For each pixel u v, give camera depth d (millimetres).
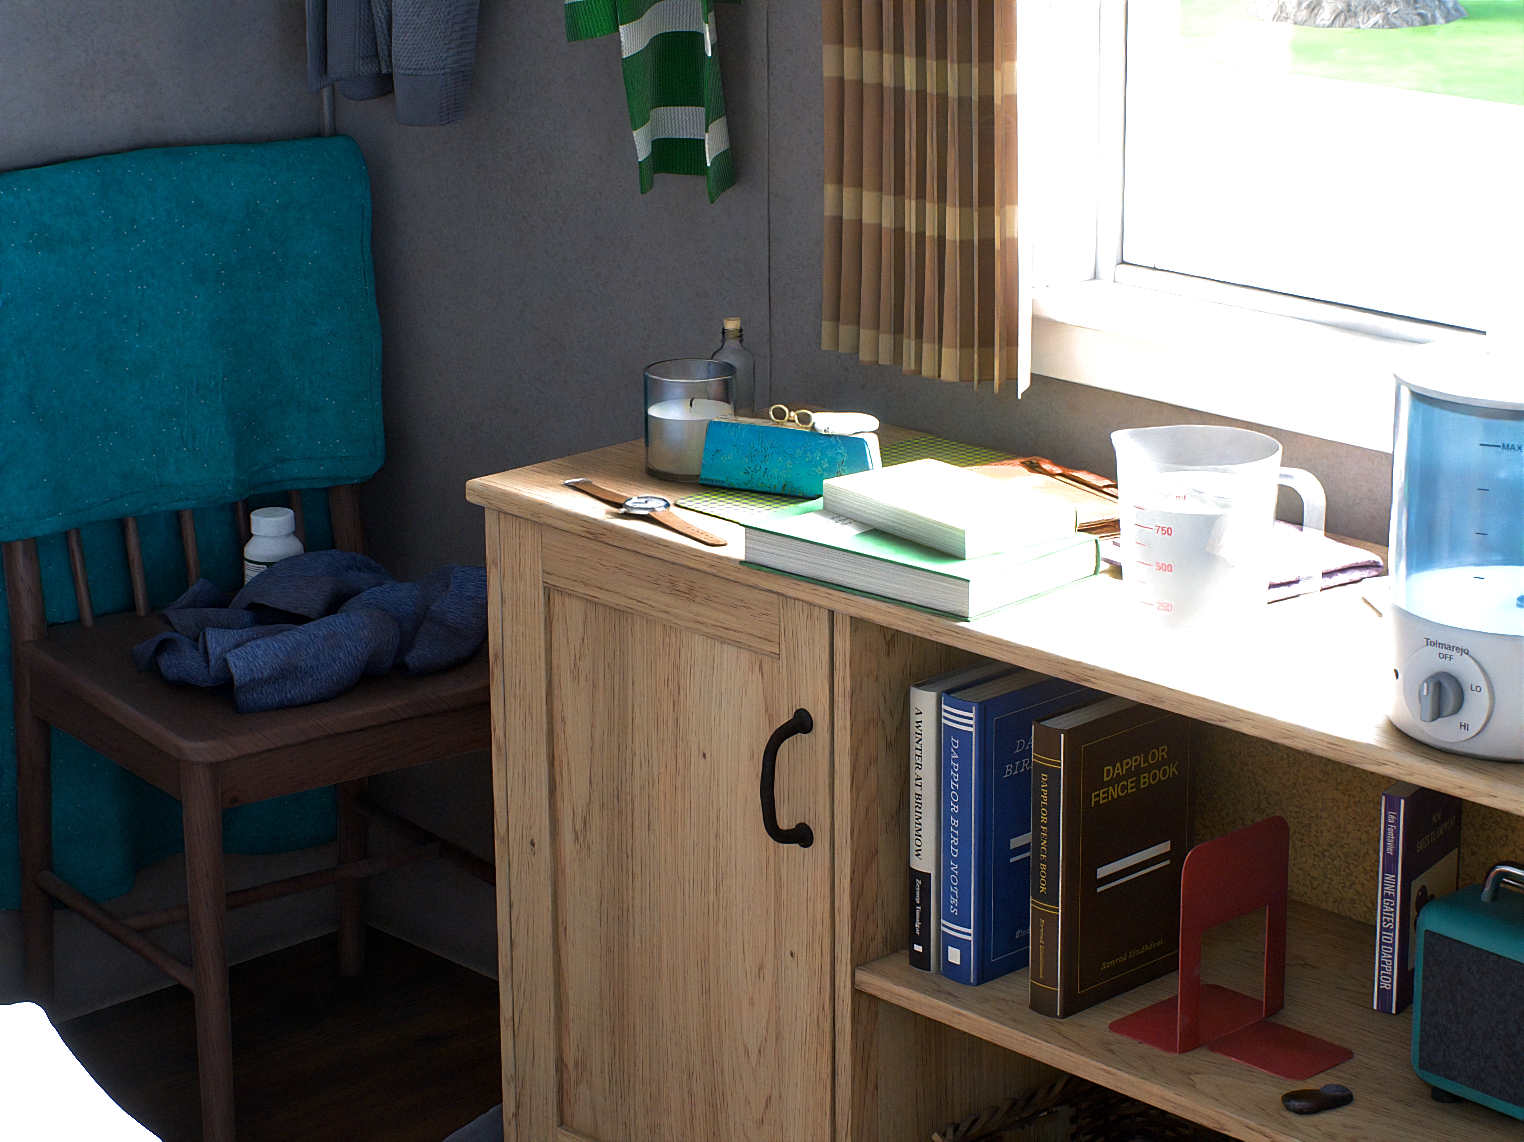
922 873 3020
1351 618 2863
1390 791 2915
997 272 3181
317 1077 3829
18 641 3718
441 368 3917
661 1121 3276
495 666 3302
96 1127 1844
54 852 3851
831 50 3275
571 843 3289
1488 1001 2724
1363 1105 2795
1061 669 2788
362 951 4077
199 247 3753
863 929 3052
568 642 3235
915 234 3248
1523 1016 2702
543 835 3302
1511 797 2511
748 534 3003
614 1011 3293
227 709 3510
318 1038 3922
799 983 3094
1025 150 3168
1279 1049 2889
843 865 3031
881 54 3239
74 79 3745
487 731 3621
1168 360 3176
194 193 3749
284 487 3862
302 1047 3900
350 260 3848
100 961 3986
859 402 3475
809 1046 3101
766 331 3542
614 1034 3299
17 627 3714
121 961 4005
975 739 2955
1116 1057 2881
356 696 3543
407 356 3954
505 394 3849
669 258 3625
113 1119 1888
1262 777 3187
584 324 3736
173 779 3498
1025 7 3142
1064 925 2929
